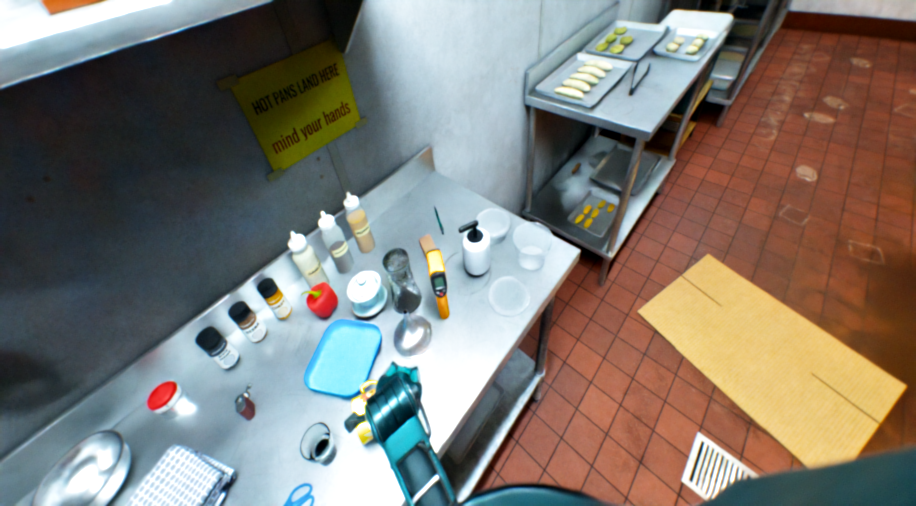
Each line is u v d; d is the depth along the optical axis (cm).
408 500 43.0
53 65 41.3
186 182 78.0
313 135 95.6
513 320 89.6
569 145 242.6
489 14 132.1
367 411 45.5
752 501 7.9
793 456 142.3
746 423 151.3
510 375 149.2
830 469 7.3
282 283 103.8
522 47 156.3
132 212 73.1
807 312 180.4
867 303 179.9
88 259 70.8
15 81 39.8
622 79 169.6
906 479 5.5
